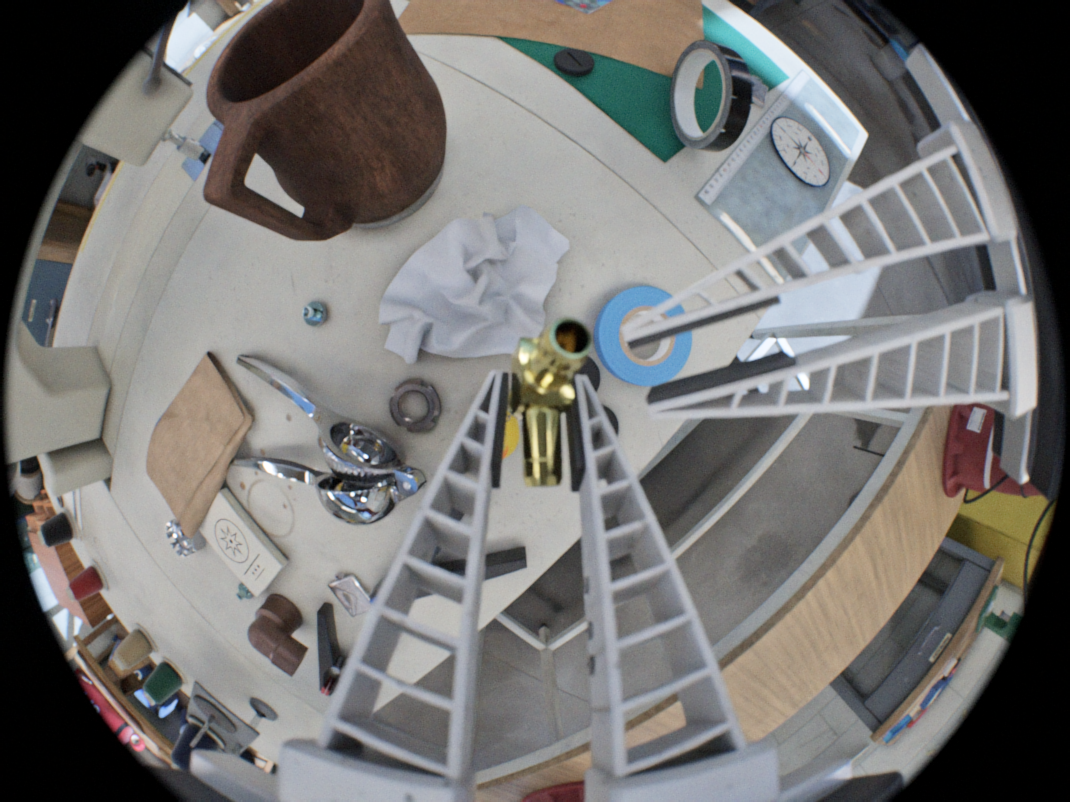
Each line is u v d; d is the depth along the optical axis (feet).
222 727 0.708
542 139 0.825
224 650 0.990
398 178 0.599
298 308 0.850
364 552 0.947
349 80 0.327
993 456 0.711
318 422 0.768
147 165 0.690
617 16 0.747
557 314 0.891
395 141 0.517
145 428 0.852
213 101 0.258
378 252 0.845
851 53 2.805
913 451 0.993
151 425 0.853
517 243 0.818
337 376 0.881
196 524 0.820
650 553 0.200
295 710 1.045
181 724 2.889
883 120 3.061
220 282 0.817
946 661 1.134
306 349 0.866
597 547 0.187
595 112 0.817
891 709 1.366
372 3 0.247
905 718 1.169
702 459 3.594
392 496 0.760
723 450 3.596
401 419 0.875
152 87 0.267
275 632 0.816
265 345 0.856
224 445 0.821
